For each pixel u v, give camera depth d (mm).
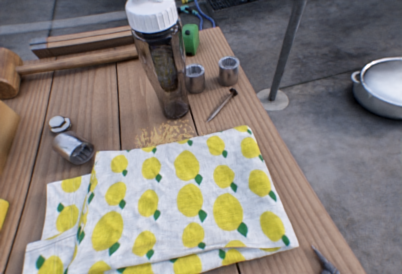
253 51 1843
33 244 338
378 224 1036
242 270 308
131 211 342
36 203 389
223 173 362
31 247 335
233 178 352
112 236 324
